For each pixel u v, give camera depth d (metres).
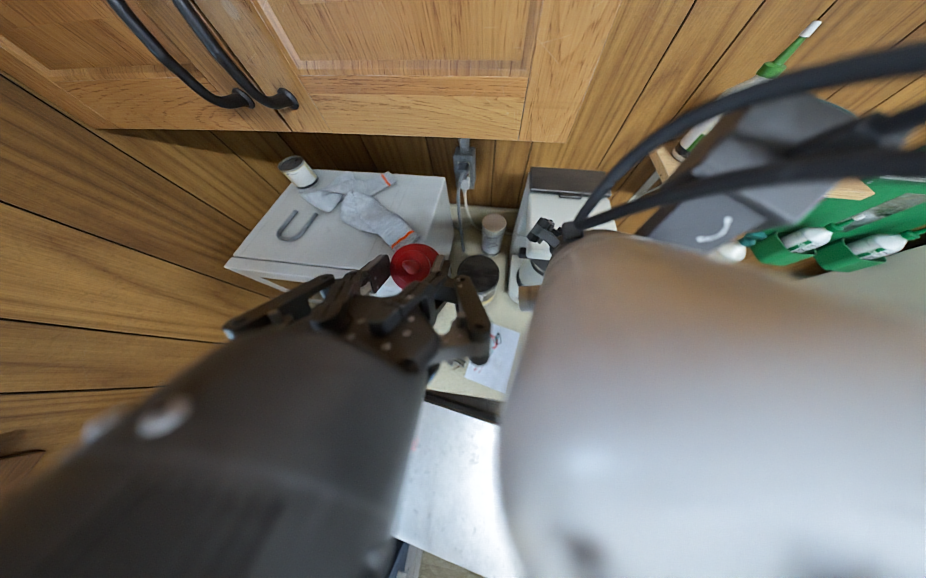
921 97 0.336
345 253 0.436
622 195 0.614
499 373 0.557
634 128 0.452
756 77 0.304
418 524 0.525
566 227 0.124
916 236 0.514
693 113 0.070
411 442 0.063
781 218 0.071
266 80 0.214
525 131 0.228
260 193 0.554
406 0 0.154
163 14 0.175
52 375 0.296
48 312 0.289
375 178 0.537
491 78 0.190
